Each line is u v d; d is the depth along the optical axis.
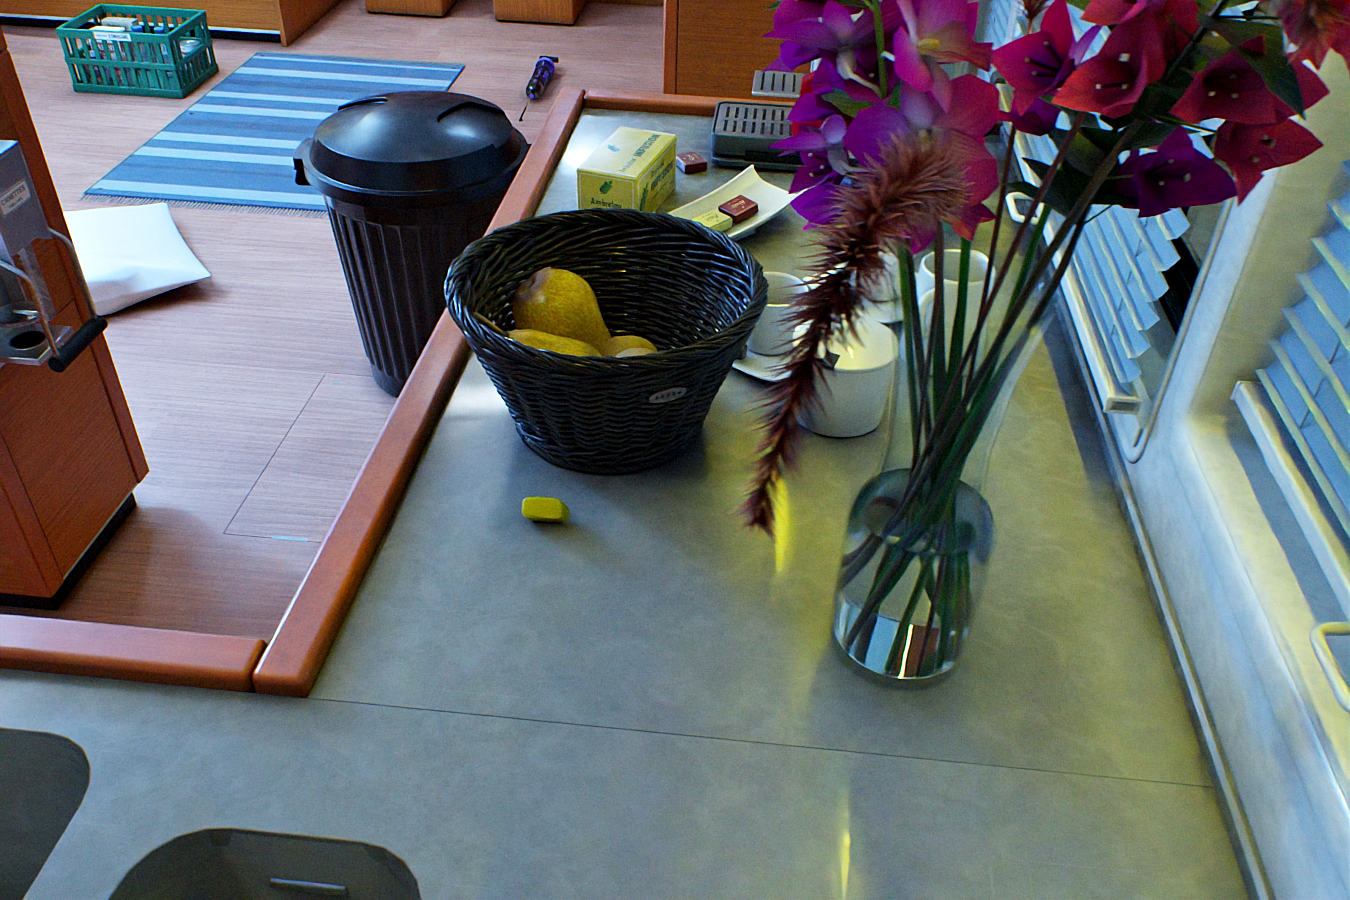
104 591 2.035
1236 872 0.623
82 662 0.701
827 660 0.738
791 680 0.723
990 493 0.882
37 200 1.640
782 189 1.248
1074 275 0.987
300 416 2.478
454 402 0.957
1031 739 0.692
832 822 0.640
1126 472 0.886
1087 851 0.631
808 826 0.638
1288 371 0.686
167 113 3.838
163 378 2.578
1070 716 0.707
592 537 0.826
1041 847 0.632
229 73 4.164
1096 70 0.421
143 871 0.613
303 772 0.656
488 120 2.307
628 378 0.778
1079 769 0.675
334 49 4.412
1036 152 1.175
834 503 0.866
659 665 0.730
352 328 2.776
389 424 0.904
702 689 0.715
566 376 0.778
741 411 0.959
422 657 0.729
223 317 2.798
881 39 0.473
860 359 0.892
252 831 0.625
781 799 0.652
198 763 0.659
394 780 0.654
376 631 0.746
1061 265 0.565
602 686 0.714
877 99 0.498
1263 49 0.397
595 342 0.917
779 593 0.786
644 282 0.972
